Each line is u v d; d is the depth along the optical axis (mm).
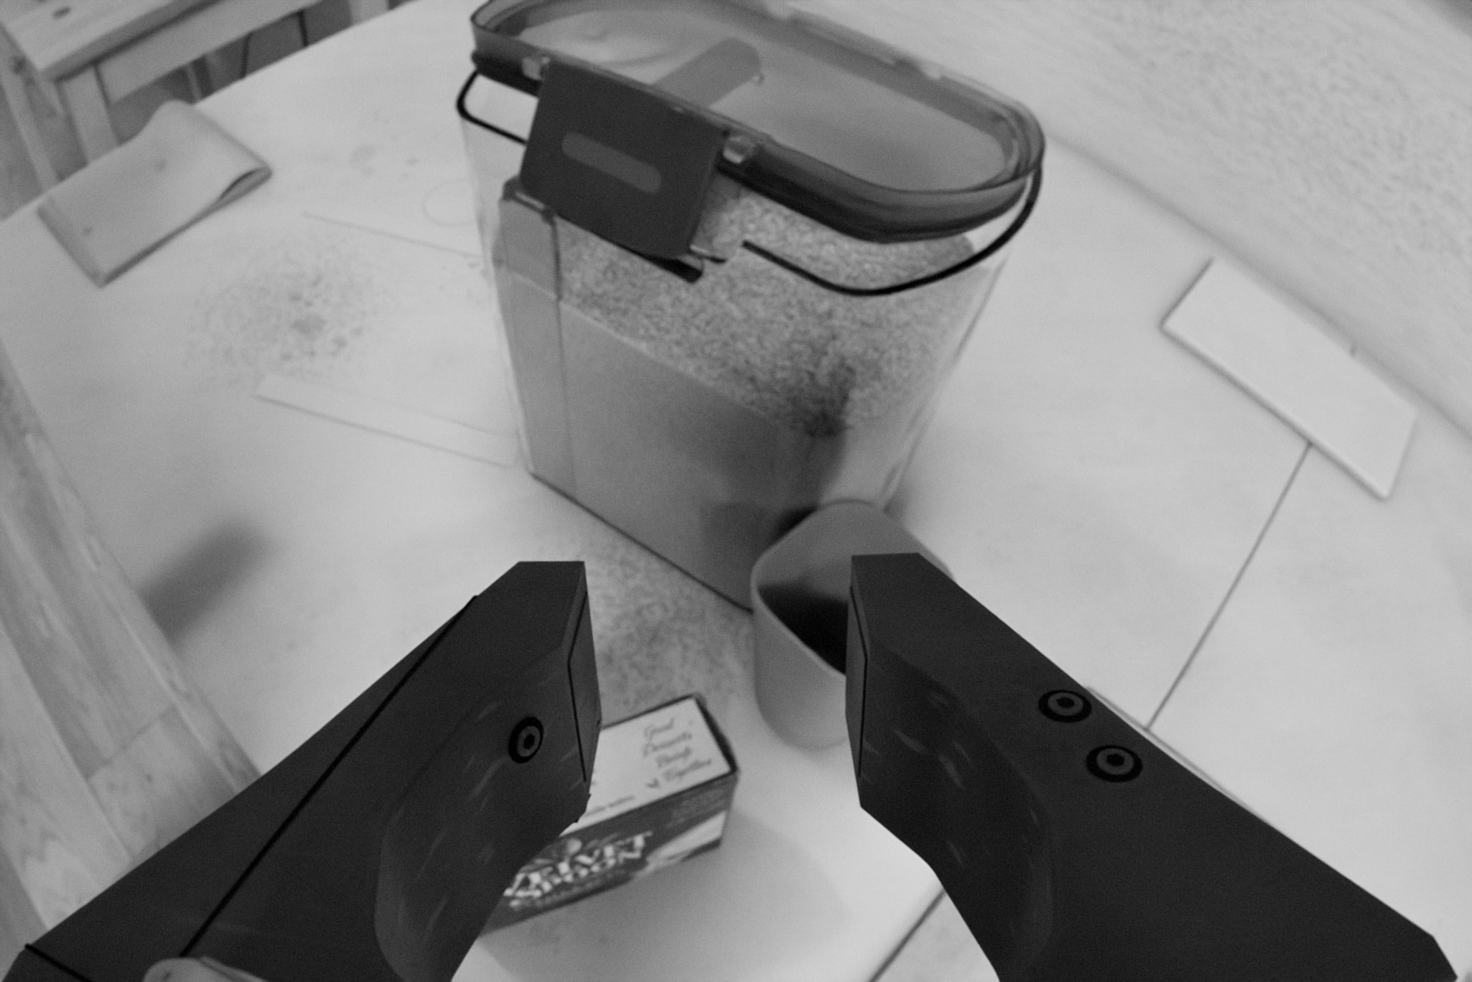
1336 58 510
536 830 109
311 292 535
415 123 640
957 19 708
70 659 1181
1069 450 522
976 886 95
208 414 478
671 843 340
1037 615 460
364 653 413
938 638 106
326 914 68
